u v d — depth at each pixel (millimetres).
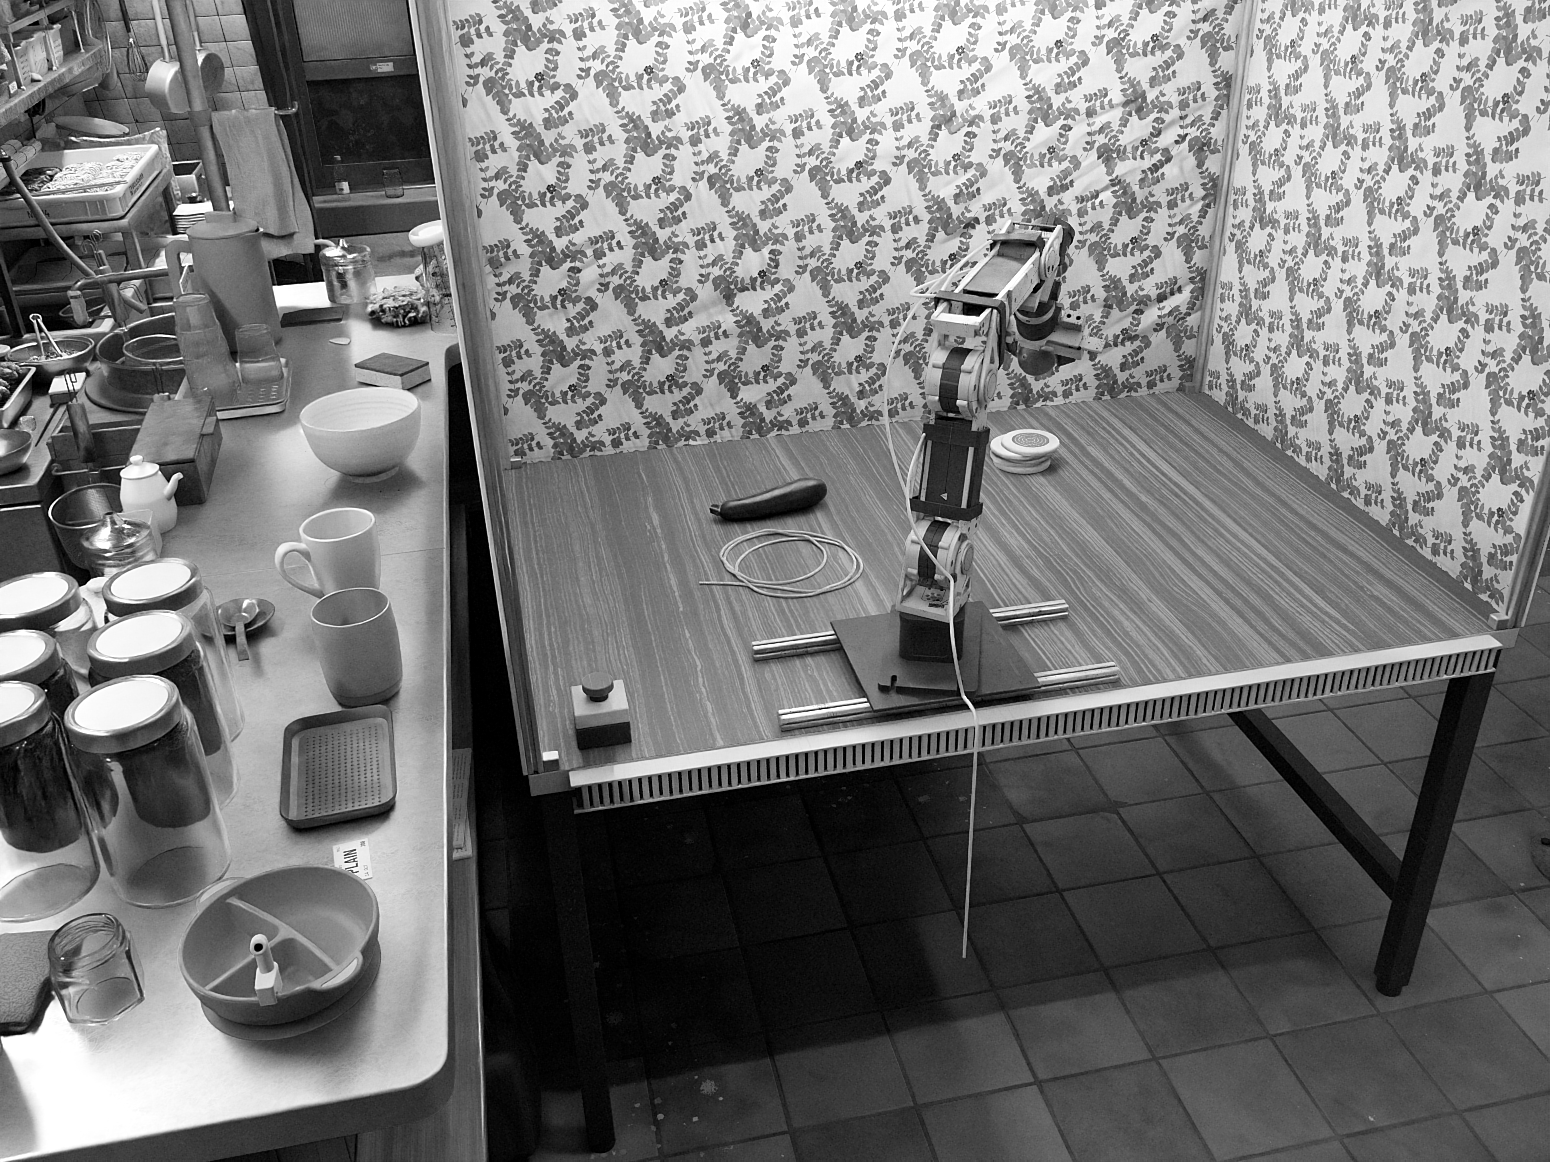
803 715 1744
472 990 1491
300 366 2307
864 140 2347
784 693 1824
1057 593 2035
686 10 2187
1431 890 2165
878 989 2323
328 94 6690
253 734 1372
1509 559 1920
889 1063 2185
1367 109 2102
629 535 2238
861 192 2389
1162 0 2339
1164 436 2526
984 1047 2209
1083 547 2158
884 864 2598
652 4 2172
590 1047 1943
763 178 2342
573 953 1851
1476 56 1859
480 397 1444
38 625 1237
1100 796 2759
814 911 2492
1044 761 2864
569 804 1730
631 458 2507
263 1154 991
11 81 3577
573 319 2390
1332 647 1885
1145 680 1827
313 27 6539
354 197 6721
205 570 1680
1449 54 1910
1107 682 1822
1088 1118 2083
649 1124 2097
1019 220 2475
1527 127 1785
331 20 6541
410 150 6893
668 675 1870
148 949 1112
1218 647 1893
